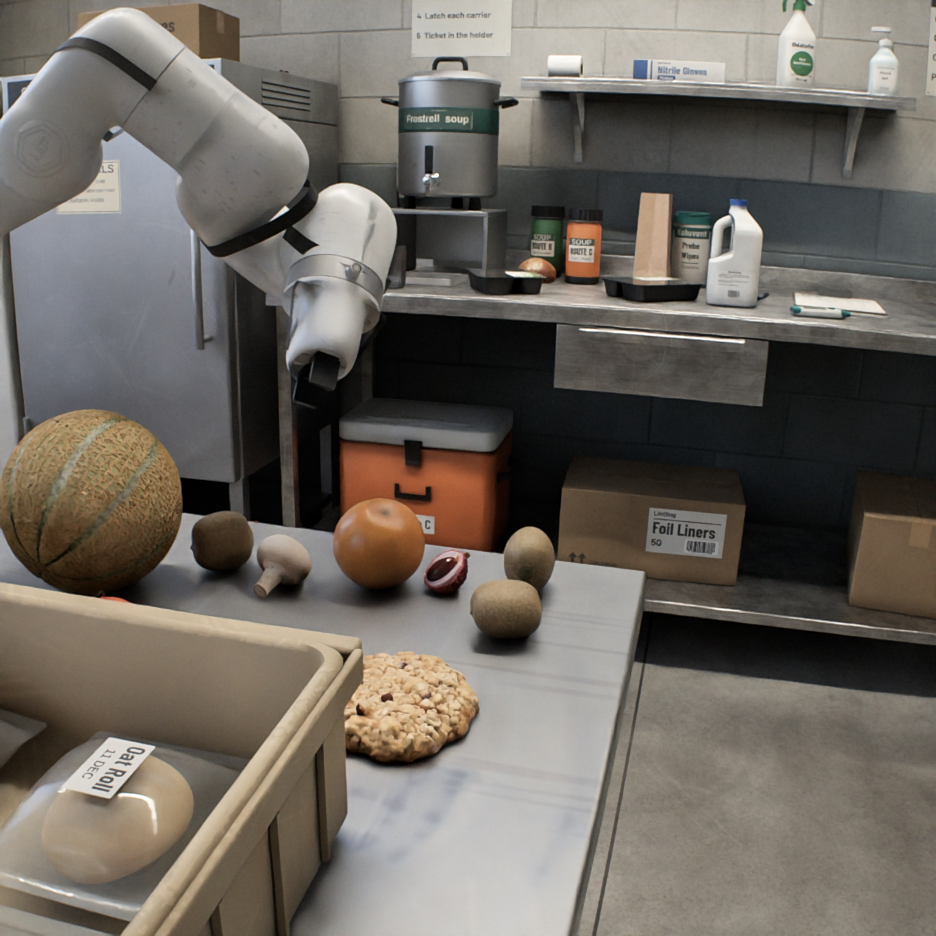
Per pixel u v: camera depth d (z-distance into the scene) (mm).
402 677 556
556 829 454
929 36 2249
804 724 2076
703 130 2496
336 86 2684
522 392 2870
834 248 2496
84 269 2294
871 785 1846
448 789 484
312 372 678
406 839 445
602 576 751
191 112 647
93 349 2358
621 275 2665
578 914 409
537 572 698
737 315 1973
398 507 707
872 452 2635
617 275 2668
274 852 344
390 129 2729
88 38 611
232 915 313
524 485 2960
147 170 2167
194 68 648
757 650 2418
